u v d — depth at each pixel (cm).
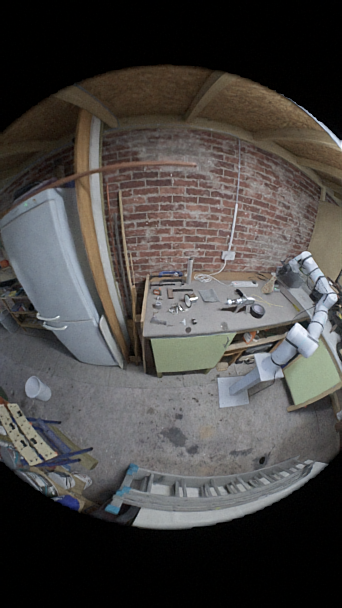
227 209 104.5
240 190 91.5
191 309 102.2
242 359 143.2
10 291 136.2
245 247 129.0
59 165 43.2
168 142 65.5
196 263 141.4
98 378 140.3
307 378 76.8
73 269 74.9
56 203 48.2
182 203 102.6
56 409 96.3
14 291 131.2
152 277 138.3
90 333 107.7
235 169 78.9
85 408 107.7
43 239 53.9
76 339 112.3
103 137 55.1
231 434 86.5
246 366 149.2
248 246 128.5
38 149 30.4
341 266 69.9
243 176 82.1
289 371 106.2
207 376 145.1
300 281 112.9
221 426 96.1
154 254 132.9
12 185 52.5
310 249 117.6
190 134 59.7
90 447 69.9
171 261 139.1
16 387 95.5
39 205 41.8
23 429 28.0
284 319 89.2
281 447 52.0
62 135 36.7
